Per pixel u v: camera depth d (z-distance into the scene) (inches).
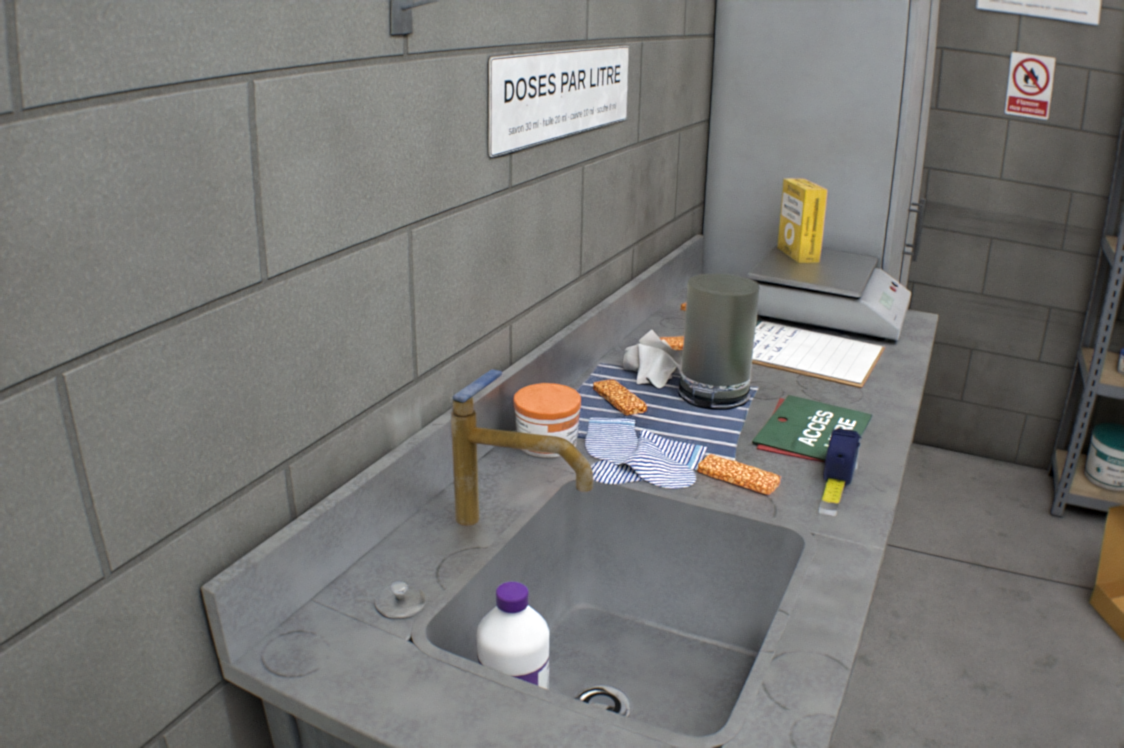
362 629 36.94
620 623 50.85
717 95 82.53
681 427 56.04
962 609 90.35
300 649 35.39
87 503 27.36
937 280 118.35
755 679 34.57
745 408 58.72
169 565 31.37
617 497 49.44
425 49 40.76
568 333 60.19
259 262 33.52
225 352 32.64
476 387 43.58
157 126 27.54
